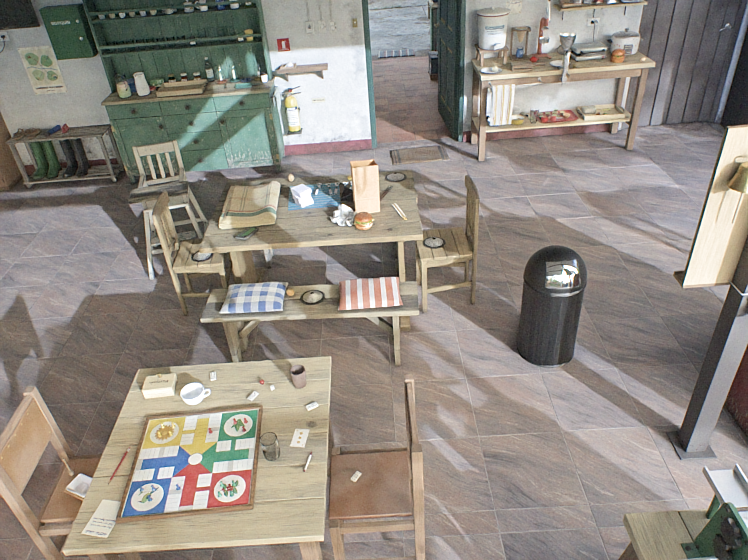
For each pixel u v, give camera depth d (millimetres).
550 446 3157
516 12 5769
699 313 3935
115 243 5264
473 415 3368
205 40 5678
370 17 11968
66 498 2571
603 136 6375
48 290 4730
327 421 2427
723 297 4050
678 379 3476
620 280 4289
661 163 5755
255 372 2693
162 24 5766
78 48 5750
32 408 2502
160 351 4021
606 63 5569
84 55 5788
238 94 5696
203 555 2796
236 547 2817
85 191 6199
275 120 6019
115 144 6395
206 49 5907
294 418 2452
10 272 4994
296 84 6134
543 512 2849
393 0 13183
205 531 2061
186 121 5857
